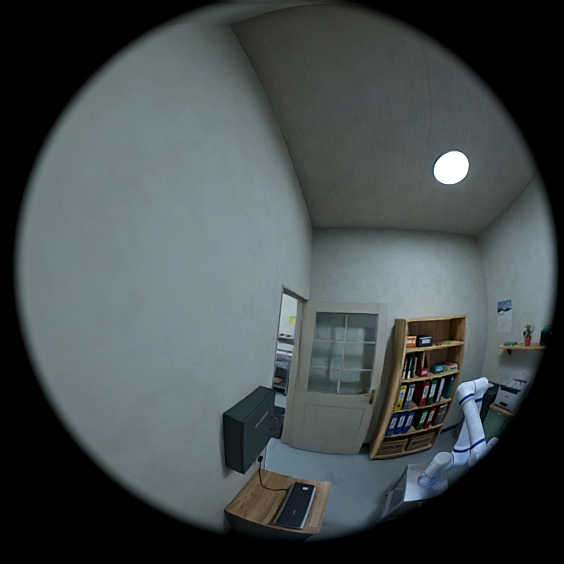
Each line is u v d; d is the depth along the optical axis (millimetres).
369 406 1196
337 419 1248
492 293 944
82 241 101
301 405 1424
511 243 557
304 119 765
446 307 1339
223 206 434
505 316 605
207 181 358
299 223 1390
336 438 1147
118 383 125
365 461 798
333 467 812
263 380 692
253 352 612
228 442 327
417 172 925
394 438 866
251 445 355
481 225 1070
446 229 1494
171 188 258
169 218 266
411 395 985
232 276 492
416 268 1622
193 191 319
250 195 578
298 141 950
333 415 1281
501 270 778
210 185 371
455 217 1213
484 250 1144
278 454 1085
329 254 2041
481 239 1196
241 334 534
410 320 1240
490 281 1008
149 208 218
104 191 123
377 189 1275
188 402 265
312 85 518
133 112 108
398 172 1007
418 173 930
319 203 1653
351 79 426
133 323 188
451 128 402
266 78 486
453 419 680
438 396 841
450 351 1108
